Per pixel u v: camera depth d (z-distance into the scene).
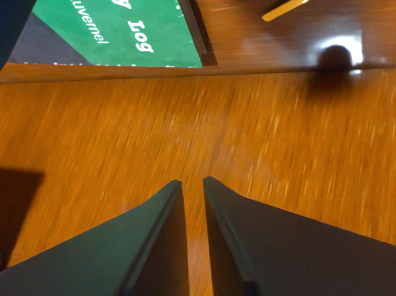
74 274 0.055
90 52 0.379
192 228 0.328
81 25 0.348
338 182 0.296
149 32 0.332
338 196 0.292
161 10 0.307
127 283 0.051
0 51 0.105
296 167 0.313
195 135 0.363
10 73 0.489
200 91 0.381
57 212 0.391
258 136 0.337
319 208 0.294
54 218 0.390
